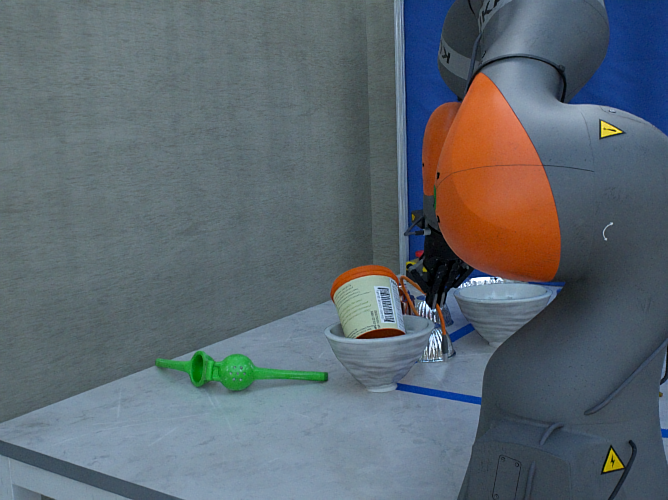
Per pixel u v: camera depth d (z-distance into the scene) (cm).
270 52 207.4
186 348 190.9
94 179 166.5
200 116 189.2
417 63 212.9
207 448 110.2
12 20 149.4
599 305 74.5
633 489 74.1
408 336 124.1
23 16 151.2
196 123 188.4
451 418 117.7
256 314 210.2
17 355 155.1
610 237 71.0
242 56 199.2
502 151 72.6
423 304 167.4
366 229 248.6
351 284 127.8
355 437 112.1
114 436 115.7
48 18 155.4
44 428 119.7
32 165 154.9
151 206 179.3
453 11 108.1
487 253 74.0
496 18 84.5
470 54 107.0
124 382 139.5
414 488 96.3
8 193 151.2
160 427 118.4
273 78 209.0
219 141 194.9
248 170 203.8
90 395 133.5
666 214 71.2
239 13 197.3
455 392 128.4
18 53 150.9
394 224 245.8
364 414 120.5
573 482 69.5
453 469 101.0
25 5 151.3
